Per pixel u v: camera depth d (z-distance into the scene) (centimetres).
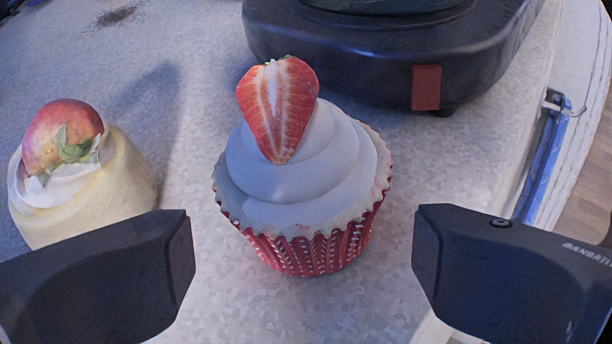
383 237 17.0
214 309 15.5
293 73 12.8
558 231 114.9
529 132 33.6
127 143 18.2
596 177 127.1
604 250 5.7
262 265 16.8
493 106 22.2
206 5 39.1
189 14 38.0
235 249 17.5
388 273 15.7
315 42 22.0
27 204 14.6
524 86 23.3
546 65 27.8
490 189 17.9
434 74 19.4
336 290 15.5
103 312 6.9
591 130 42.8
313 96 12.5
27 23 52.6
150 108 26.5
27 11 60.0
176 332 14.9
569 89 42.2
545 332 5.7
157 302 7.8
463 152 19.9
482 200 17.6
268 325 14.8
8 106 31.6
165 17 38.6
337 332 14.2
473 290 7.4
